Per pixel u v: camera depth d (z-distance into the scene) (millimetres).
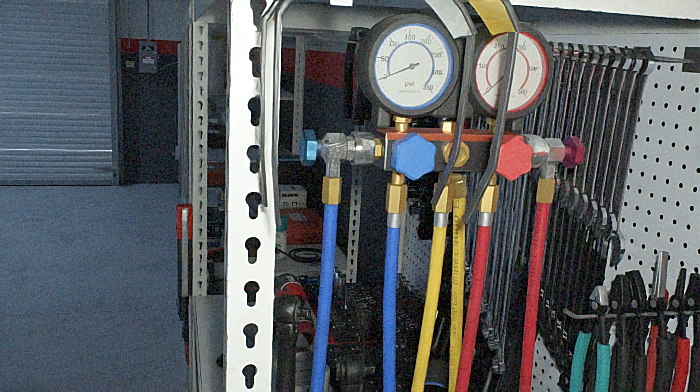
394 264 560
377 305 1699
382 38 496
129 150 7584
